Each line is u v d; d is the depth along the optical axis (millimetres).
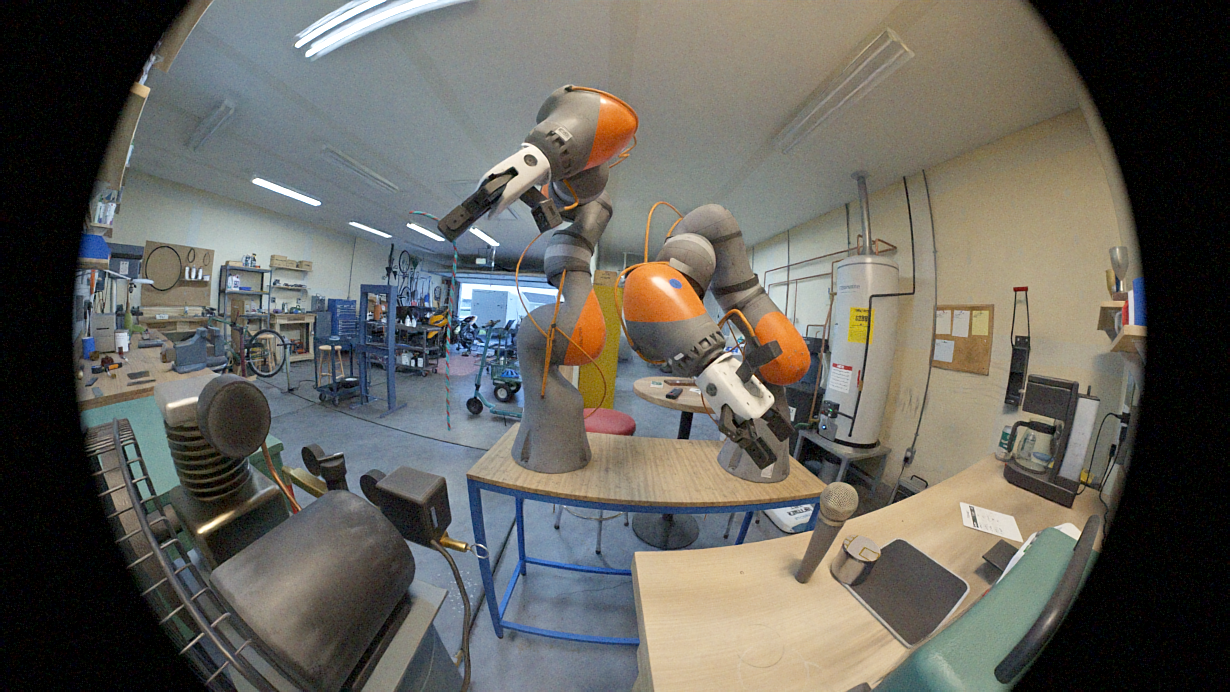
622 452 826
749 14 675
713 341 392
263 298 2605
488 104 1496
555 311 670
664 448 873
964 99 430
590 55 1098
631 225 4126
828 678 93
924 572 161
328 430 1723
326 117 1149
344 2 379
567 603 873
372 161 1992
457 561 980
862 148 1294
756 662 141
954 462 882
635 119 415
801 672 113
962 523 205
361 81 960
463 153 2139
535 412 689
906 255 1470
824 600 197
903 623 108
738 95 1249
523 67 1176
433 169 2383
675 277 449
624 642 619
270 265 2626
